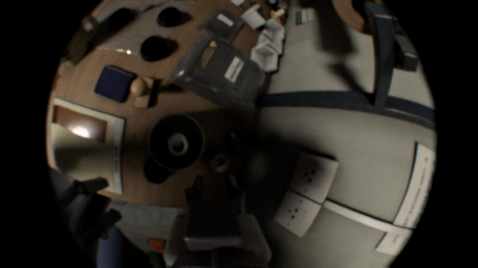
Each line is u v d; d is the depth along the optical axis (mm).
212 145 302
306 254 146
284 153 287
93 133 113
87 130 100
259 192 313
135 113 180
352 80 168
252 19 254
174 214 991
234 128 332
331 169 165
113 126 148
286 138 293
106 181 75
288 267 154
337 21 174
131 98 168
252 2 257
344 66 183
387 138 97
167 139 133
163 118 126
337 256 92
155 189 227
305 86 276
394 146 81
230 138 321
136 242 668
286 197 219
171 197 254
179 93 230
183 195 274
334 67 207
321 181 173
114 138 153
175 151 128
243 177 381
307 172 200
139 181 200
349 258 68
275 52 299
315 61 256
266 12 308
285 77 340
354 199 128
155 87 195
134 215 708
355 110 148
